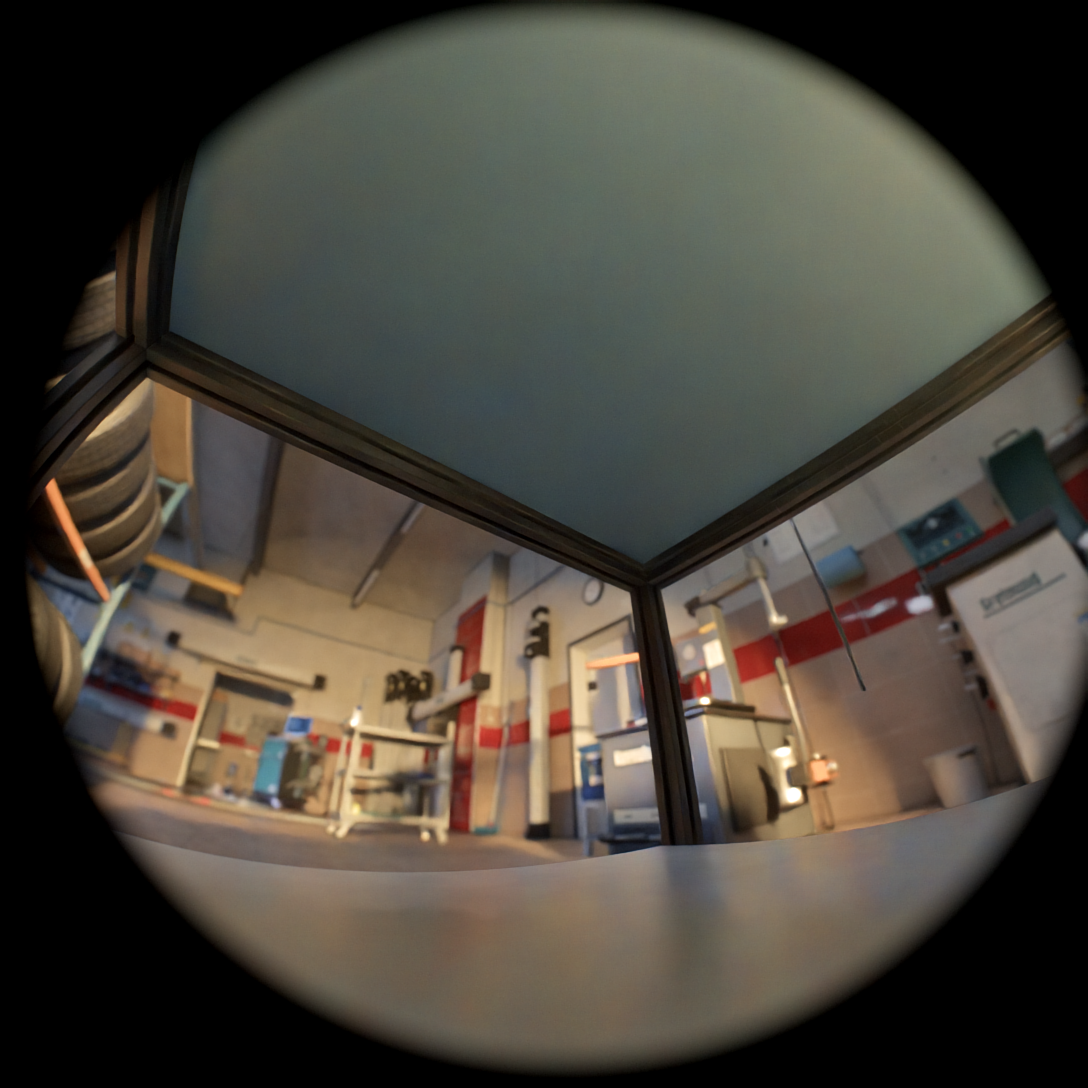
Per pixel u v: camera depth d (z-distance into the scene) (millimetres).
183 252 289
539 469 583
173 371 353
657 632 708
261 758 4845
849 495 2606
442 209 309
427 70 211
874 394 476
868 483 2511
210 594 5736
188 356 369
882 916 107
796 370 453
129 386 323
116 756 3685
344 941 122
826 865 221
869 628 2189
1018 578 1082
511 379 462
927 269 331
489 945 140
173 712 4749
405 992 86
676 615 3525
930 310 369
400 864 1587
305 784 4844
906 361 430
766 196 298
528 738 4532
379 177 278
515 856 2130
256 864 229
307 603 7236
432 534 6330
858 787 1863
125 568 1197
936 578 1317
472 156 274
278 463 4904
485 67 215
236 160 235
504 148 270
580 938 150
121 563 1161
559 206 314
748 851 357
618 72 222
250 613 6394
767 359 443
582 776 2382
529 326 410
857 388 470
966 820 208
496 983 100
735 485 622
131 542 1176
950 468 2055
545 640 4691
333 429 464
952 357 416
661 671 658
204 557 6226
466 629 6389
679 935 143
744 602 3018
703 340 426
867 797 1798
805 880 197
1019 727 915
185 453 1511
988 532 1766
